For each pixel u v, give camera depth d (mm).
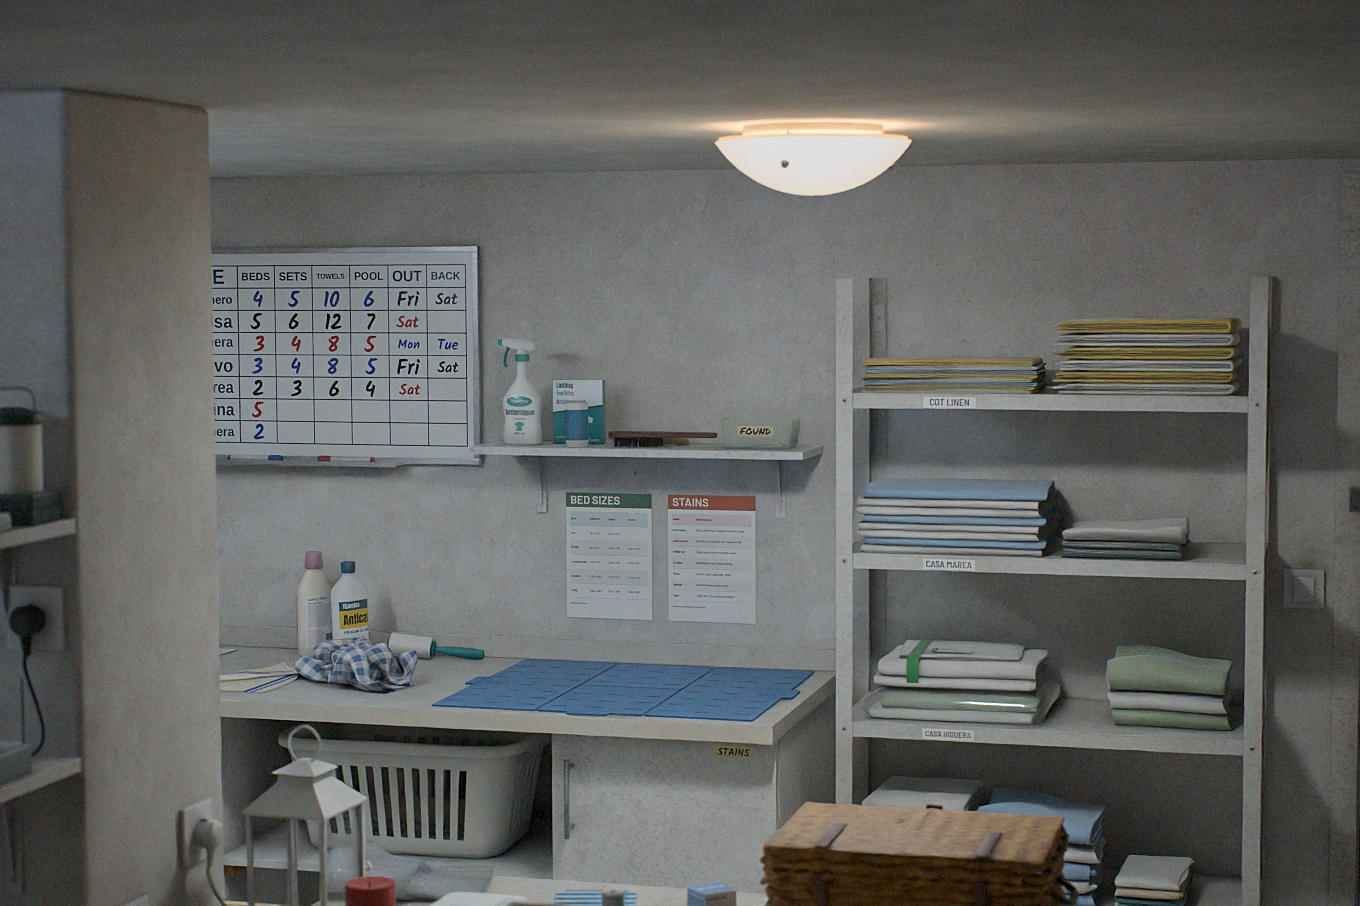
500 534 5534
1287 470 5036
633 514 5439
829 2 2066
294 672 5298
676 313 5377
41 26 2234
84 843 3016
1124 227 5090
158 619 3194
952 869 3028
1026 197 5142
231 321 5665
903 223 5220
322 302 5597
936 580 5261
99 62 2611
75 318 2970
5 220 2974
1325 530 5024
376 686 5044
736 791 4796
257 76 2802
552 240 5445
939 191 5193
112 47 2441
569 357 5455
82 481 2992
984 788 5183
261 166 5085
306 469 5657
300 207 5609
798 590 5349
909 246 5220
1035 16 2186
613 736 4774
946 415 5226
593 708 4856
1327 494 5017
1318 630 5044
